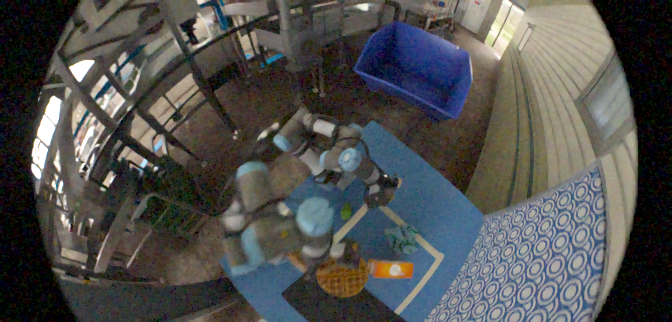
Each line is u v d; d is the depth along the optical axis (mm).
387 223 807
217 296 877
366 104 2135
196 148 1857
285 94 2231
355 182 904
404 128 1970
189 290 679
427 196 864
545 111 663
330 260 491
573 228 145
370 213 831
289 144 598
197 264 1235
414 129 1968
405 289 653
